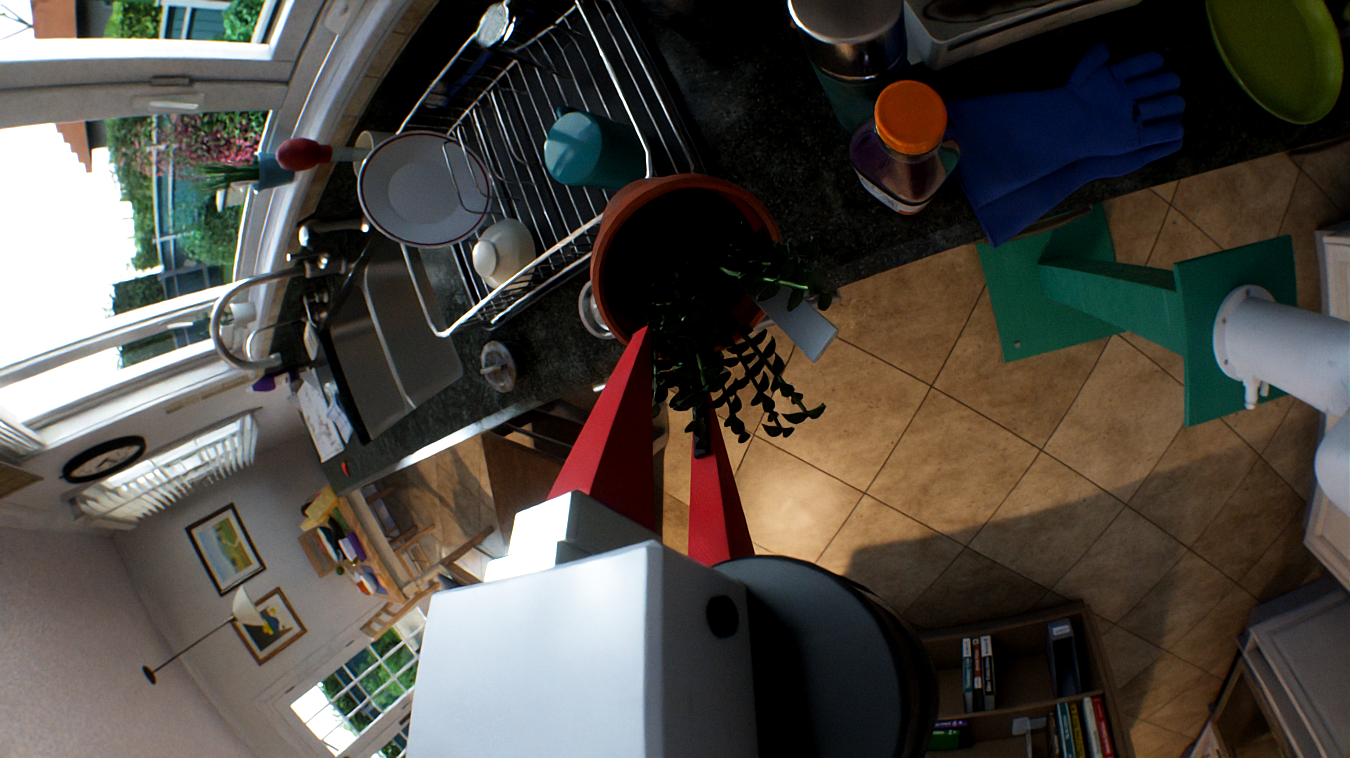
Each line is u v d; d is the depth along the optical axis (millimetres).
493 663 56
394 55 452
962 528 1378
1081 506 1158
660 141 465
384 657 2942
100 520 803
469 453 2412
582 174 391
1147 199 783
